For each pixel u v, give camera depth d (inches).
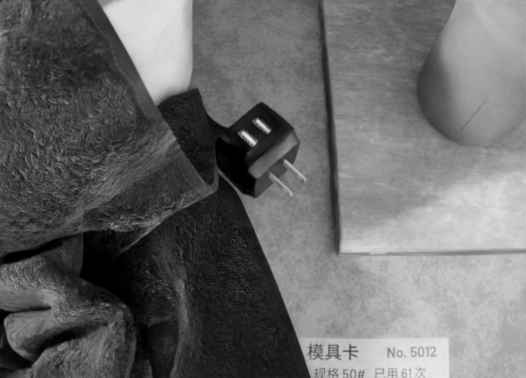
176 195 9.30
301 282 11.56
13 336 9.00
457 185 11.94
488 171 12.11
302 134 13.02
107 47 7.30
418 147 12.31
